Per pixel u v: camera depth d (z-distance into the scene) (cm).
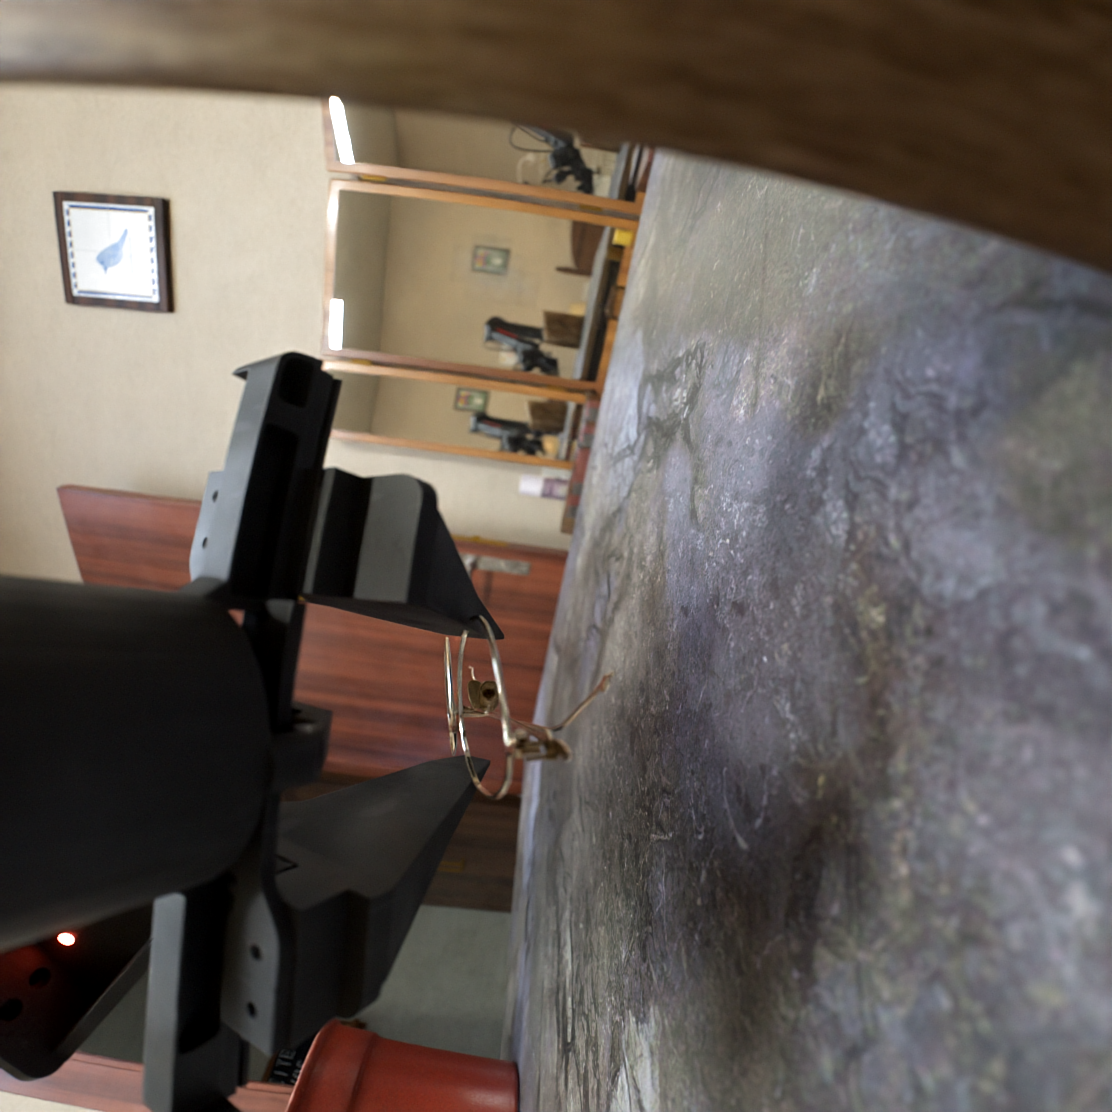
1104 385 5.1
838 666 9.4
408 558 9.8
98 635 6.0
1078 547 5.2
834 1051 7.0
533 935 42.3
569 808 36.3
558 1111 22.0
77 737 5.2
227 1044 8.5
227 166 92.4
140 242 97.0
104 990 12.4
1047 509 5.6
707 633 16.4
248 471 9.3
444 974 213.1
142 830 5.7
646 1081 13.3
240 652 7.6
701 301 23.8
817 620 10.4
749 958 9.9
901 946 6.4
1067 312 5.6
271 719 8.7
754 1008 9.3
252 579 9.9
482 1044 189.0
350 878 9.4
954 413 7.4
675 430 25.1
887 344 9.2
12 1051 10.5
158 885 6.3
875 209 10.0
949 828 6.2
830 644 9.7
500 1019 199.1
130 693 5.9
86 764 5.2
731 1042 9.7
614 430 48.8
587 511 60.9
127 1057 160.2
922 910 6.2
